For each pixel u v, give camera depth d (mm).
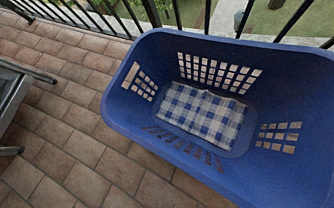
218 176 303
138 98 545
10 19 1237
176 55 507
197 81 601
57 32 1048
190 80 622
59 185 660
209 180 277
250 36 642
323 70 308
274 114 440
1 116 692
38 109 852
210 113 569
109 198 582
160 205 524
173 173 545
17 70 725
